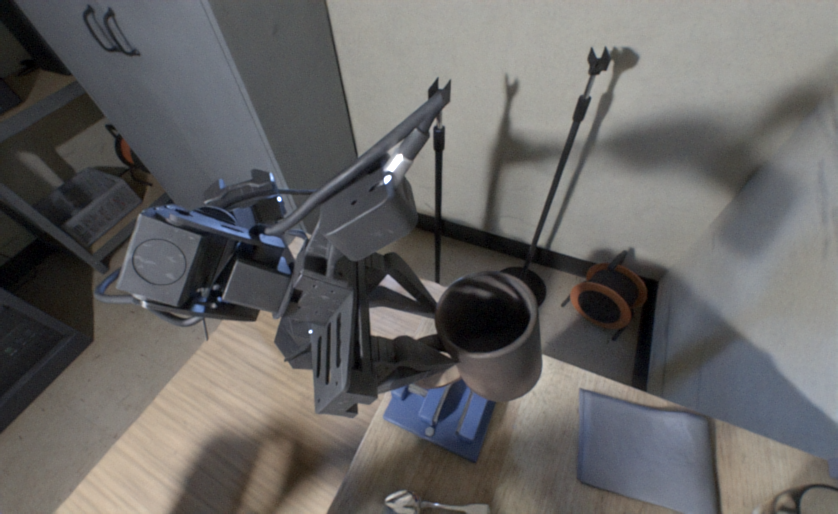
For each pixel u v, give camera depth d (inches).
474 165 59.05
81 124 78.85
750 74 36.07
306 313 9.57
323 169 60.02
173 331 67.27
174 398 31.44
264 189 19.47
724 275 41.53
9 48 65.75
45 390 62.40
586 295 57.17
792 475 18.98
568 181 53.91
